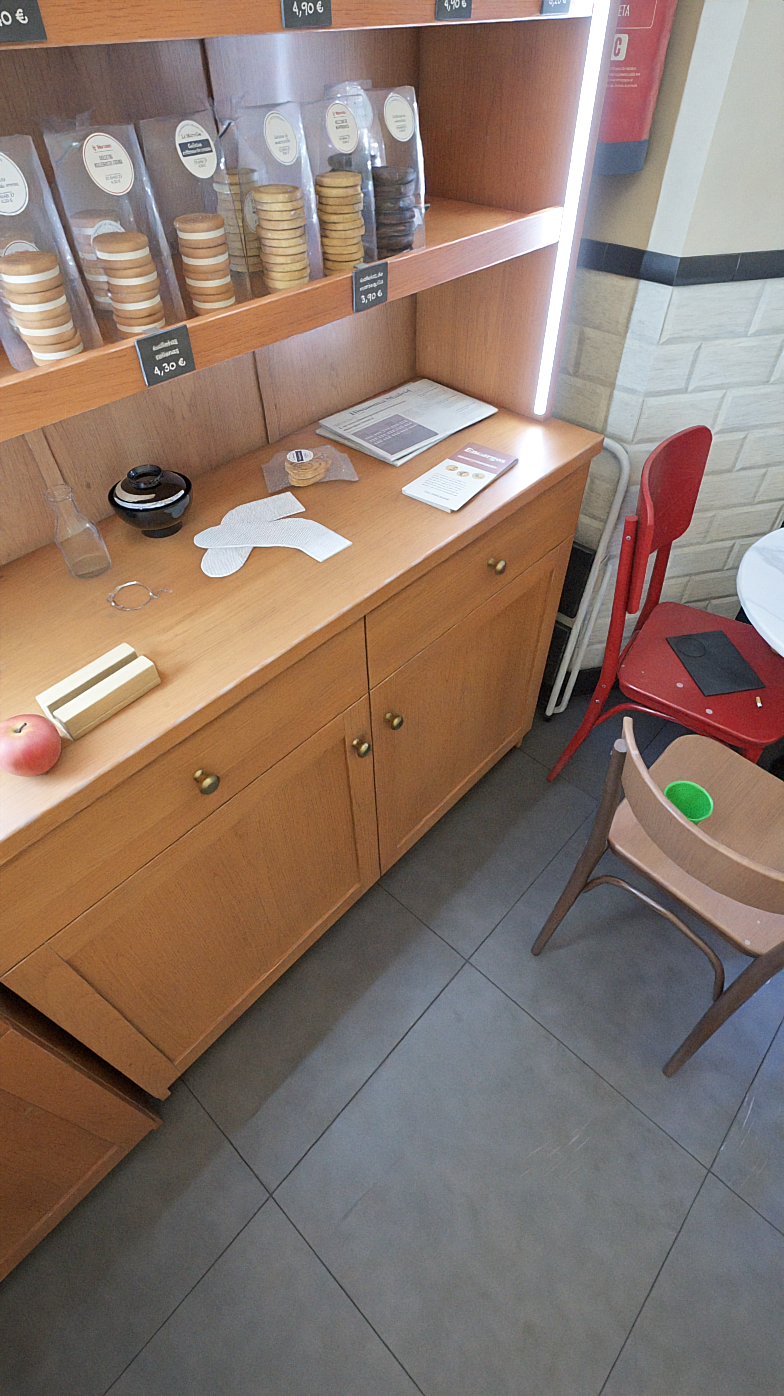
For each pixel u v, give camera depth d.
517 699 1.689
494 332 1.231
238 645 0.845
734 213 1.167
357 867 1.454
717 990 1.186
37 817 0.675
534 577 1.354
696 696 1.472
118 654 0.785
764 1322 1.119
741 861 0.820
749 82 1.033
